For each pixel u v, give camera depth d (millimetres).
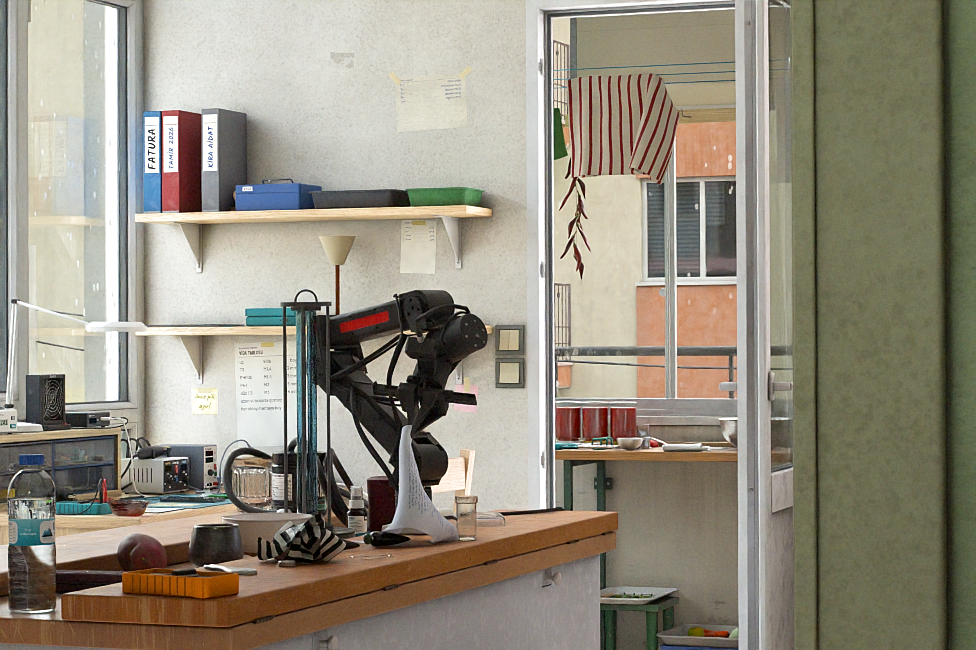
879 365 1289
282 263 6843
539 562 4053
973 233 1284
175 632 3009
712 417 8090
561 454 7846
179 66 6962
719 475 8092
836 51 1298
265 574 3295
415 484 3763
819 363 1300
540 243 6585
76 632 3058
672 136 7649
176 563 3826
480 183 6634
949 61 1289
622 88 7683
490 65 6626
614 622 8092
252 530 3846
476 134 6639
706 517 8107
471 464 6368
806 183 1299
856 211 1293
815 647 1296
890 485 1286
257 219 6693
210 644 2991
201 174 6874
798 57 1301
